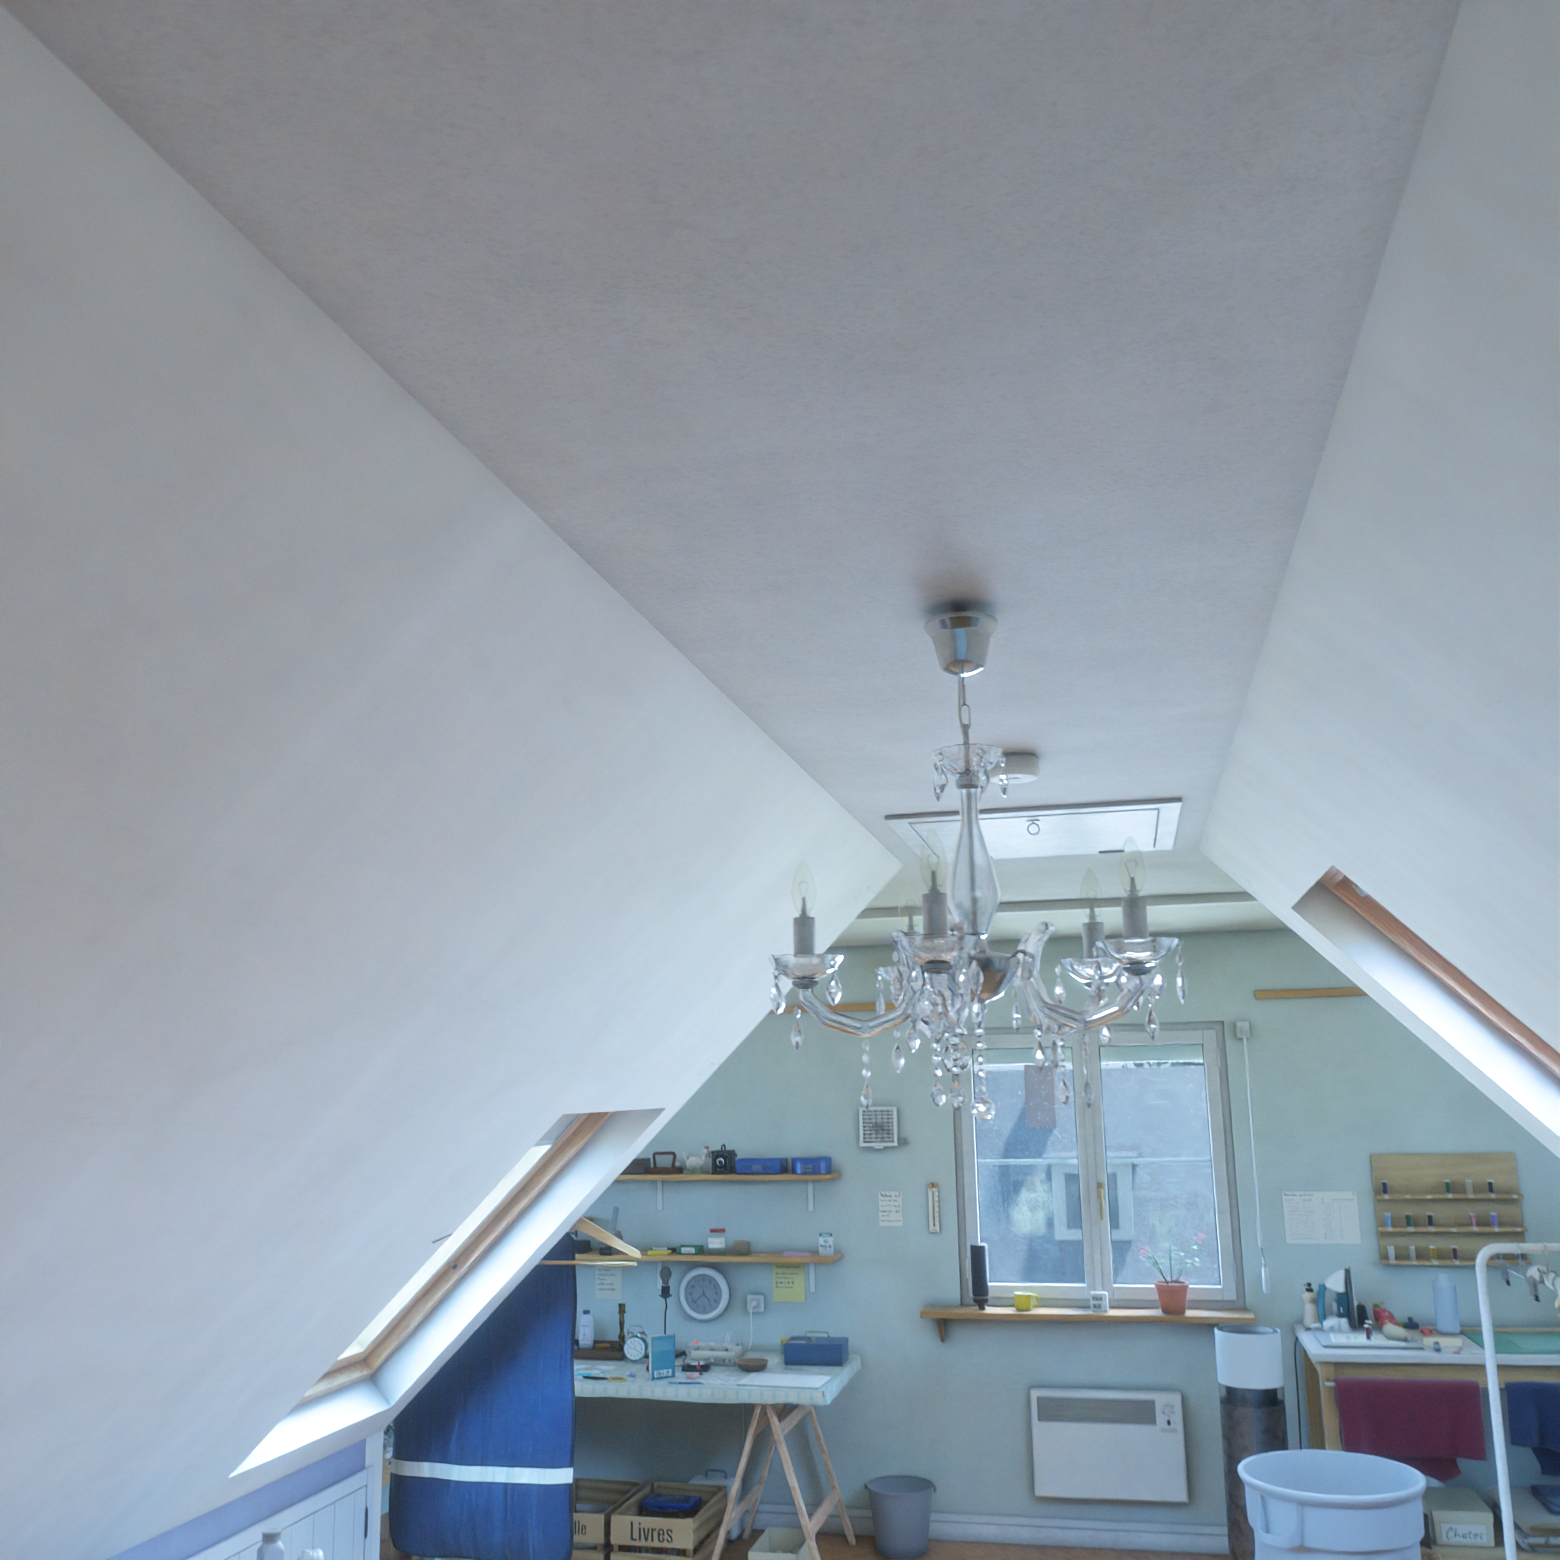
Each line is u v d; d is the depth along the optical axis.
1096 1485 5.749
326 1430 3.705
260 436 1.188
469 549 1.516
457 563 1.518
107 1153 1.823
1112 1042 6.201
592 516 1.572
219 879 1.590
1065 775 2.952
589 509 1.552
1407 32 0.854
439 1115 2.658
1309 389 1.305
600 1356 6.103
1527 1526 4.959
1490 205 0.954
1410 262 1.073
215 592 1.275
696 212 1.025
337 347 1.184
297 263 1.079
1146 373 1.271
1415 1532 4.087
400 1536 4.156
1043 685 2.275
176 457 1.137
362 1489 4.001
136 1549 3.103
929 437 1.392
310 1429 3.658
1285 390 1.306
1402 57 0.876
